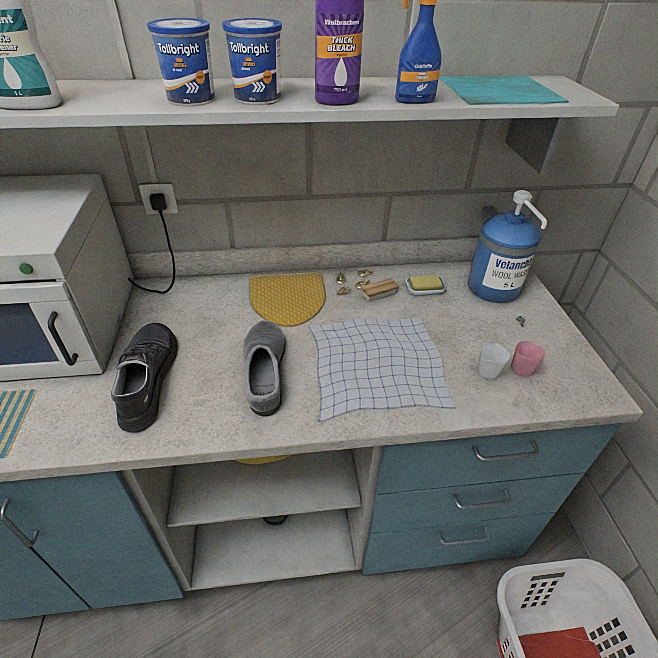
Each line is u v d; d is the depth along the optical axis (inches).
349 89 34.92
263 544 61.43
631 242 53.80
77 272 37.66
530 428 39.35
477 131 46.92
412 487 45.07
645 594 55.32
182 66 32.80
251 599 60.31
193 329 46.61
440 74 42.84
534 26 41.12
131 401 35.55
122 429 37.11
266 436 37.26
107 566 48.53
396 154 47.47
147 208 47.64
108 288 44.29
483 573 63.29
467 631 58.10
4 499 37.90
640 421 54.28
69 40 37.66
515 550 59.96
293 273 54.23
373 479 44.65
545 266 60.12
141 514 43.05
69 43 37.80
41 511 39.80
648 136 49.60
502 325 48.04
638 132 49.20
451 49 41.54
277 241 52.70
